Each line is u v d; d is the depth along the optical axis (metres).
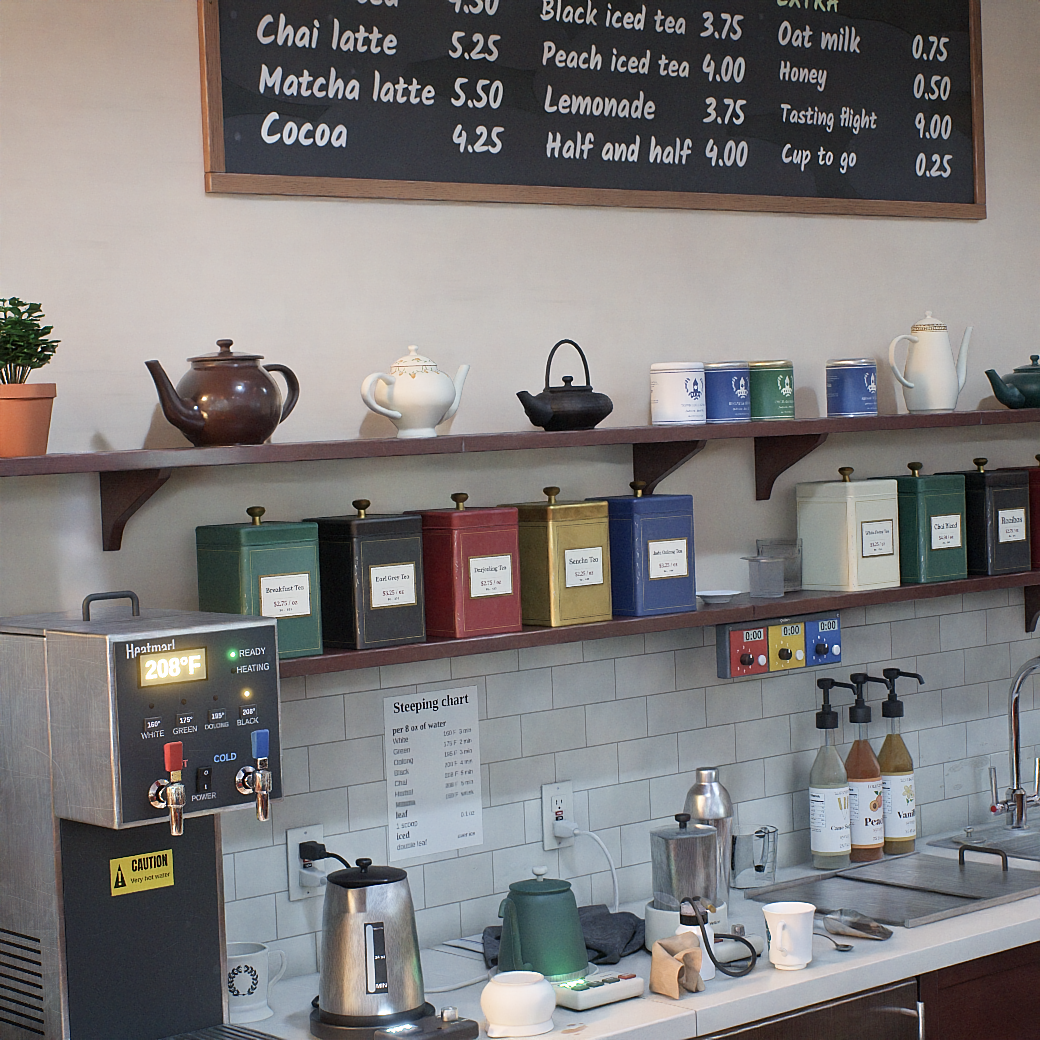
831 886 4.373
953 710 4.920
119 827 3.136
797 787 4.617
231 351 3.612
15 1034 3.367
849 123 4.692
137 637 3.149
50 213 3.558
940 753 4.894
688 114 4.405
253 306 3.796
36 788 3.281
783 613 4.290
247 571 3.573
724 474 4.491
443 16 4.028
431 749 4.028
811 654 4.365
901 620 4.810
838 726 4.691
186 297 3.715
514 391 4.152
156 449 3.554
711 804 4.146
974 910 4.144
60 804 3.235
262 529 3.586
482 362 4.104
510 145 4.127
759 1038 3.681
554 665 4.206
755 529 4.547
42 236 3.550
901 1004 3.897
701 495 4.452
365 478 3.944
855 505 4.448
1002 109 5.016
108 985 3.312
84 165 3.595
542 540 3.975
